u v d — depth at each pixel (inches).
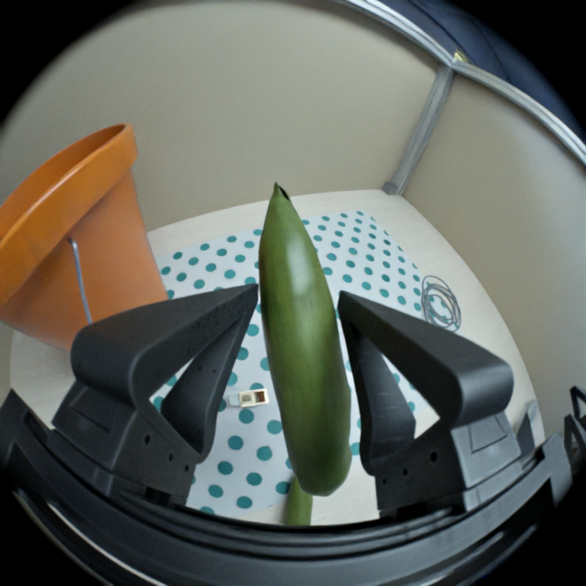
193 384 2.40
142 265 7.87
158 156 11.14
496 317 16.63
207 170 14.32
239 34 5.33
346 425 3.40
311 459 3.06
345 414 3.38
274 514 7.31
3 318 1.99
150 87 6.37
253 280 14.53
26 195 3.66
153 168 11.69
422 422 10.72
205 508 6.84
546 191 7.14
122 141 3.77
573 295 6.84
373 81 11.05
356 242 18.08
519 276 13.57
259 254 3.66
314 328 3.18
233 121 11.63
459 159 15.32
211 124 11.11
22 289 2.33
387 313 2.44
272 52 7.38
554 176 5.37
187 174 13.72
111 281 5.87
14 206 3.05
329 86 11.11
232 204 18.48
